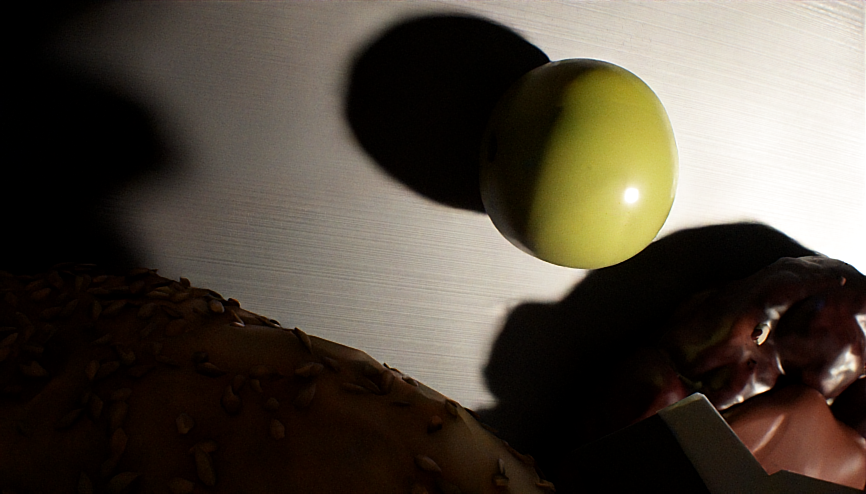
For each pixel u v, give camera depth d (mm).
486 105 134
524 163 109
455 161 136
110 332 61
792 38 140
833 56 142
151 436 52
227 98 127
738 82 140
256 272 136
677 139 142
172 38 122
